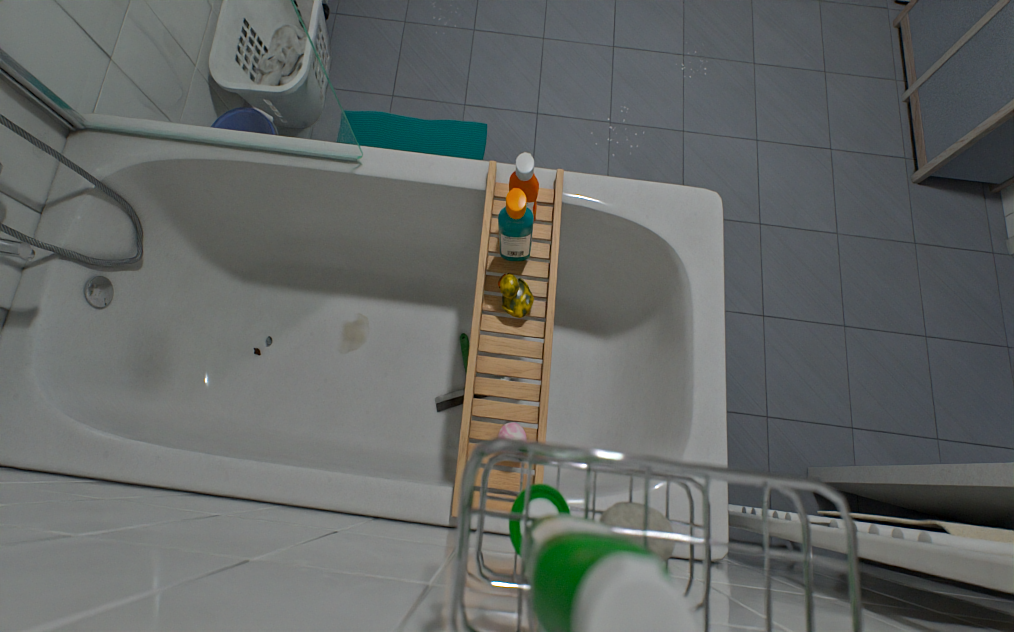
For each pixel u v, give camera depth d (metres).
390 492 0.941
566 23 1.873
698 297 1.042
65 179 1.085
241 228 1.360
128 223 1.181
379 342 1.446
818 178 1.732
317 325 1.454
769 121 1.784
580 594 0.160
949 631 0.588
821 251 1.668
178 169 1.134
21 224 1.030
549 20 1.875
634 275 1.245
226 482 0.941
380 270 1.480
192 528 0.599
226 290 1.445
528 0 1.895
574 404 1.404
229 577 0.411
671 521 0.524
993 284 1.648
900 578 1.110
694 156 1.746
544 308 1.018
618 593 0.141
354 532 0.735
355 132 1.741
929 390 1.562
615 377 1.370
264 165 1.114
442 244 1.348
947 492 1.079
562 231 1.201
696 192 1.099
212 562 0.450
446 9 1.880
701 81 1.820
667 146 1.754
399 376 1.423
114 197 1.117
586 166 1.731
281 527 0.689
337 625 0.331
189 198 1.228
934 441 1.524
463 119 1.769
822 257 1.663
